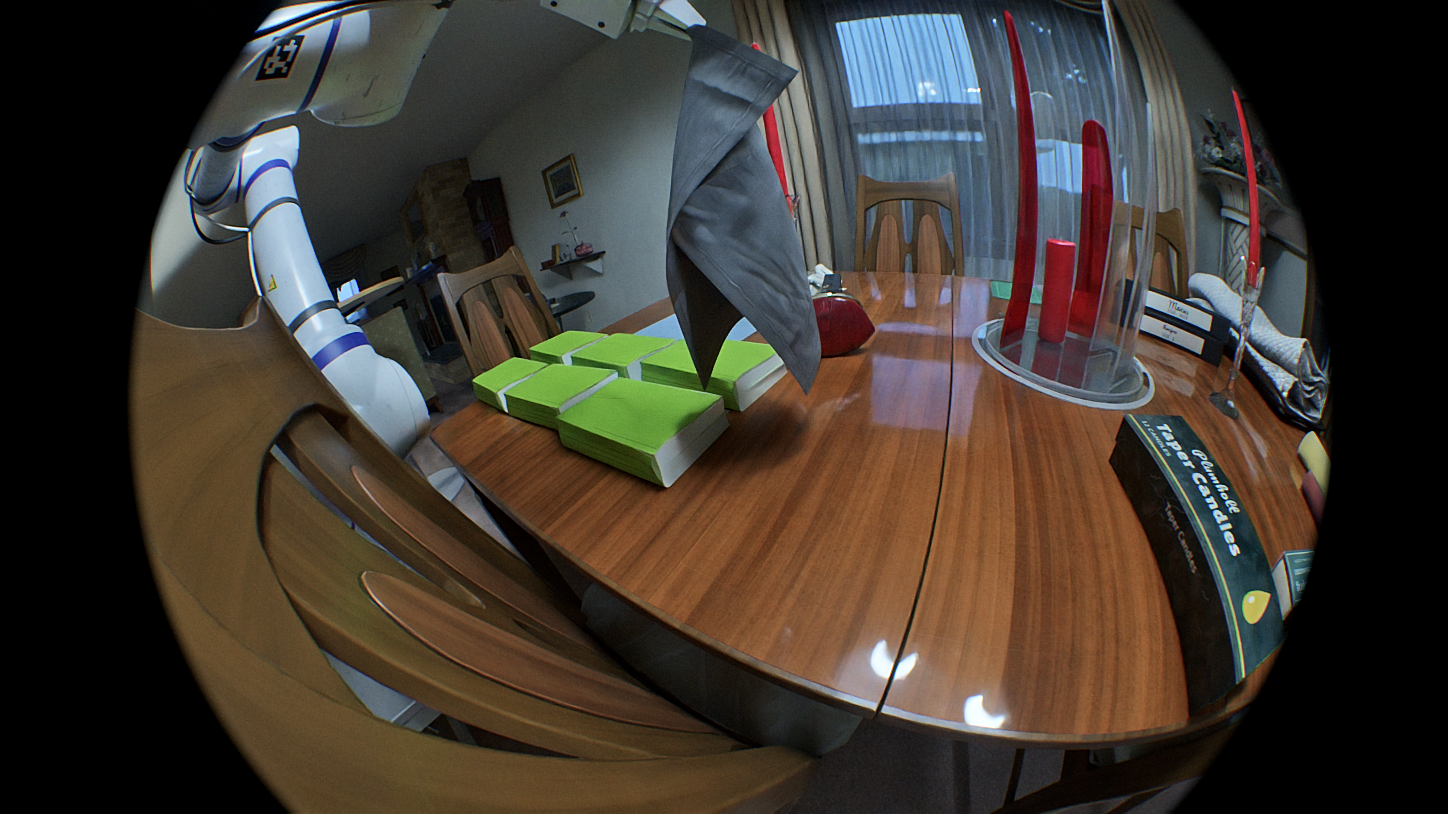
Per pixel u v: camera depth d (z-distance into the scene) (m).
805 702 0.336
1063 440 0.276
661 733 0.154
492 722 0.073
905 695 0.146
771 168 0.233
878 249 1.197
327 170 1.214
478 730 0.587
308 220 1.628
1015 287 0.387
